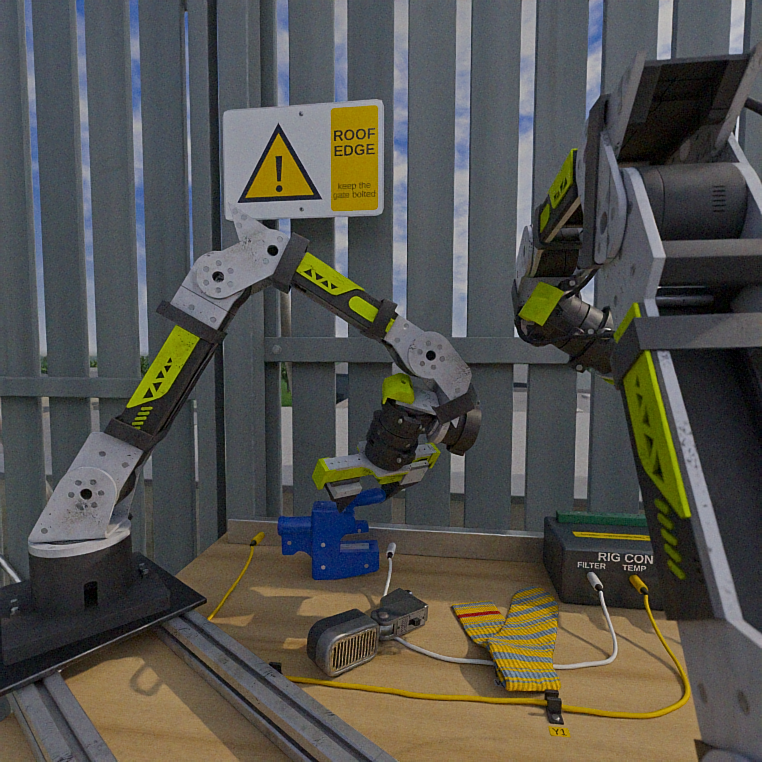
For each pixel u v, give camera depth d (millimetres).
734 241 204
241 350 855
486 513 904
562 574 566
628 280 230
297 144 814
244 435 865
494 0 841
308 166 814
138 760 350
